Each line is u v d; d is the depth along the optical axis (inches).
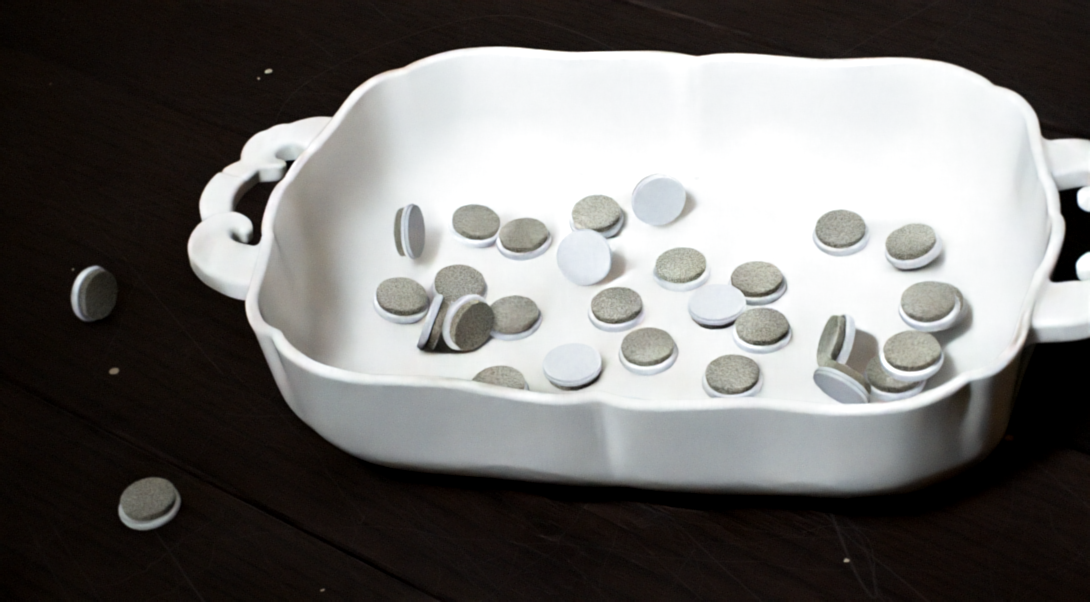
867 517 33.18
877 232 38.41
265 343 33.77
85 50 47.46
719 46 44.82
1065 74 42.58
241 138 43.86
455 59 39.78
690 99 39.31
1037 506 32.98
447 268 38.18
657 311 37.26
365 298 38.10
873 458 31.39
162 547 34.26
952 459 32.02
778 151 39.38
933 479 32.18
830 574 32.28
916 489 32.32
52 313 39.67
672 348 35.97
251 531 34.34
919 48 43.92
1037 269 32.80
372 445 33.59
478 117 40.47
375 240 39.09
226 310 39.19
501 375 35.82
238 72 46.01
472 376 36.35
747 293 37.00
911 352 34.38
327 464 35.48
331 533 34.14
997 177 37.54
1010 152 36.99
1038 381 35.32
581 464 32.72
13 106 45.83
